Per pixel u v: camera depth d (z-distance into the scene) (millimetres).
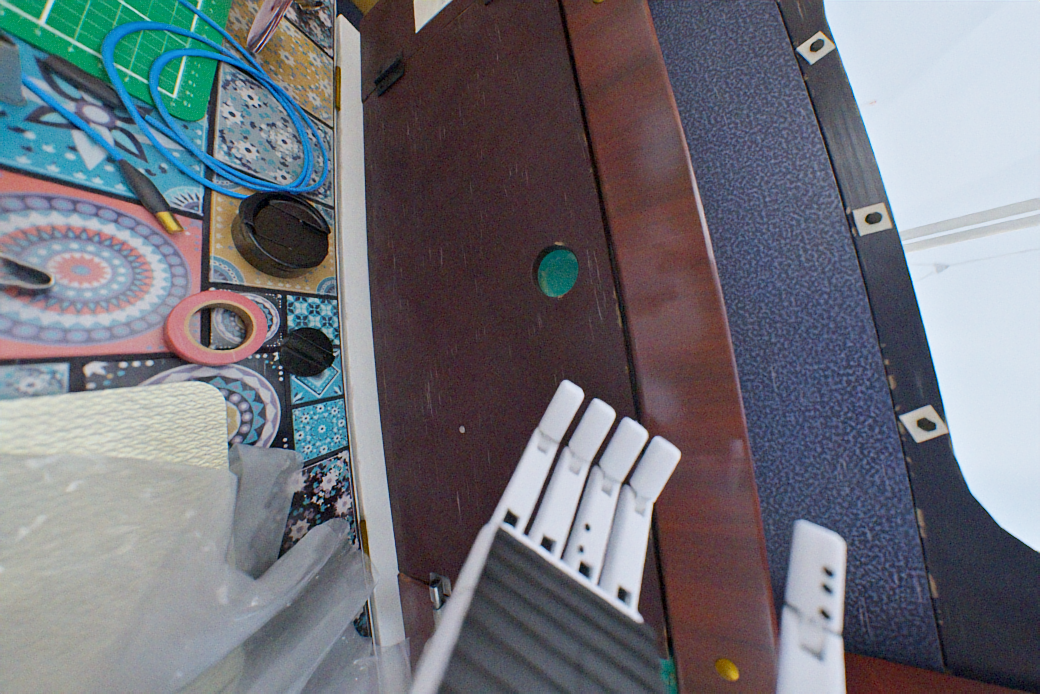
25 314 109
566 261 216
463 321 228
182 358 154
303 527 199
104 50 134
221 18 194
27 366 108
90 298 127
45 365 112
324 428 229
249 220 177
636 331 160
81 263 125
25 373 107
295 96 245
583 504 126
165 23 162
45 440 108
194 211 170
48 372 113
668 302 153
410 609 250
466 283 228
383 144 290
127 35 147
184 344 148
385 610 244
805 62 166
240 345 179
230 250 186
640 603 158
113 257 136
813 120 164
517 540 94
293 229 209
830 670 70
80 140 129
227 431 169
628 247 164
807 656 74
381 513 262
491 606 72
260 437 186
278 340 207
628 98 165
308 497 207
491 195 219
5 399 102
